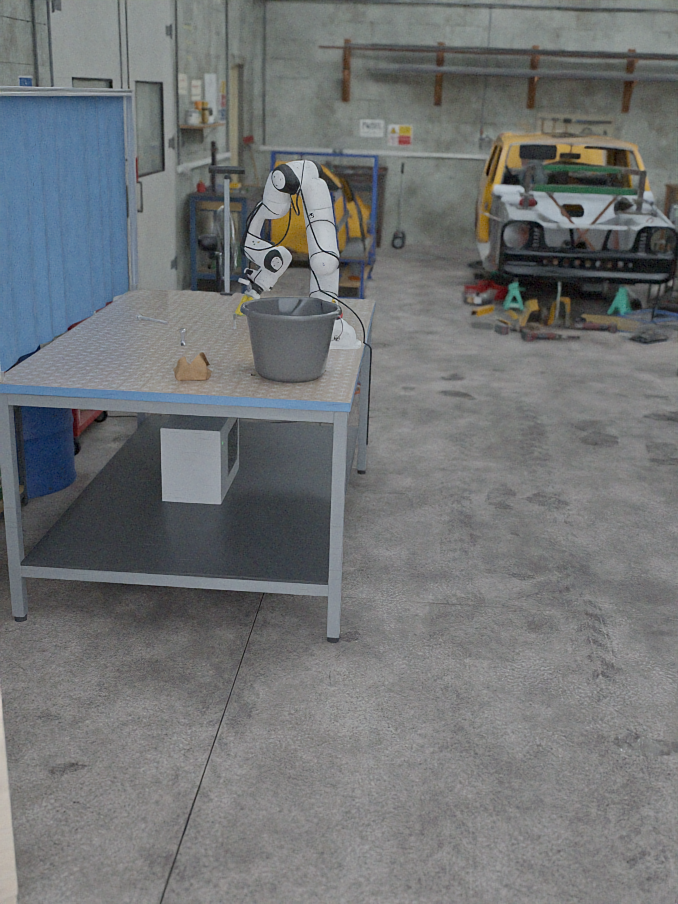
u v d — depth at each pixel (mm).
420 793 2853
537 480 5239
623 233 8867
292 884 2508
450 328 8614
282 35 12751
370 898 2474
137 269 4993
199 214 10311
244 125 12555
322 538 3887
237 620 3745
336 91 12919
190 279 10080
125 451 4730
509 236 9259
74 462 5036
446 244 13435
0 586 3930
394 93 12876
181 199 9512
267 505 4176
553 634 3731
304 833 2682
